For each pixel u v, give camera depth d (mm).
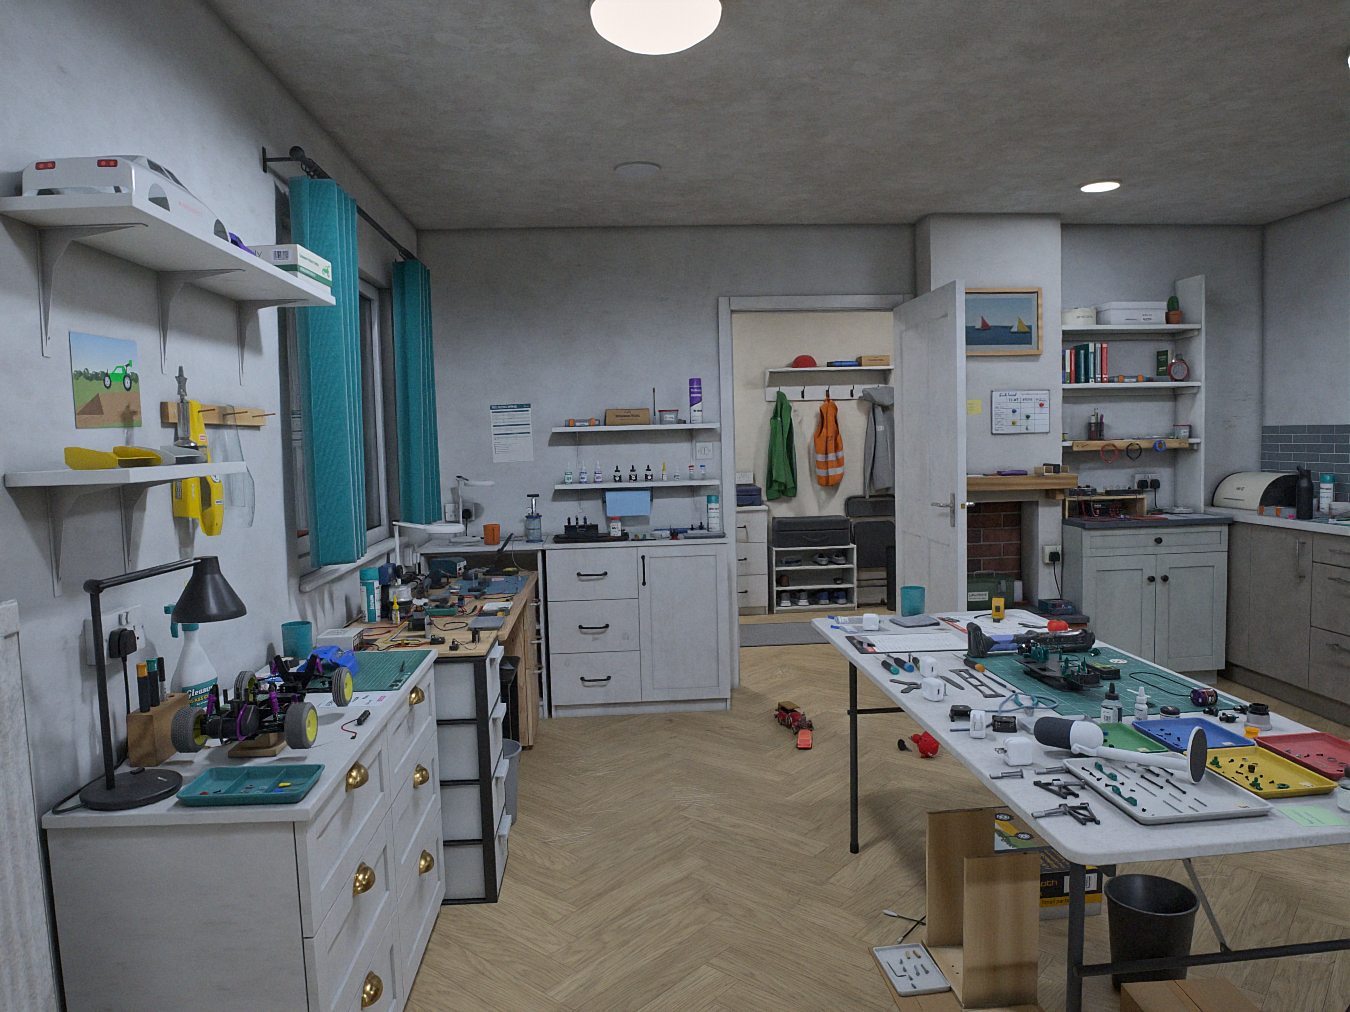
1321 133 3404
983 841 2364
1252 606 4541
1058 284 4724
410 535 4387
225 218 2305
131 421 1814
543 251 4780
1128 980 2140
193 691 1863
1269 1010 2066
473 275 4766
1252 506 4761
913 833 3117
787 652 5797
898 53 2655
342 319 2724
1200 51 2646
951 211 4621
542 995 2249
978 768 1681
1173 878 2721
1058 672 2178
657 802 3457
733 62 2700
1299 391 4798
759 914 2615
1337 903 2520
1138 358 5024
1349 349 4443
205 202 2187
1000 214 4679
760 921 2576
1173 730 1831
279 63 2589
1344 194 4331
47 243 1519
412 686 2268
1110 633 4659
